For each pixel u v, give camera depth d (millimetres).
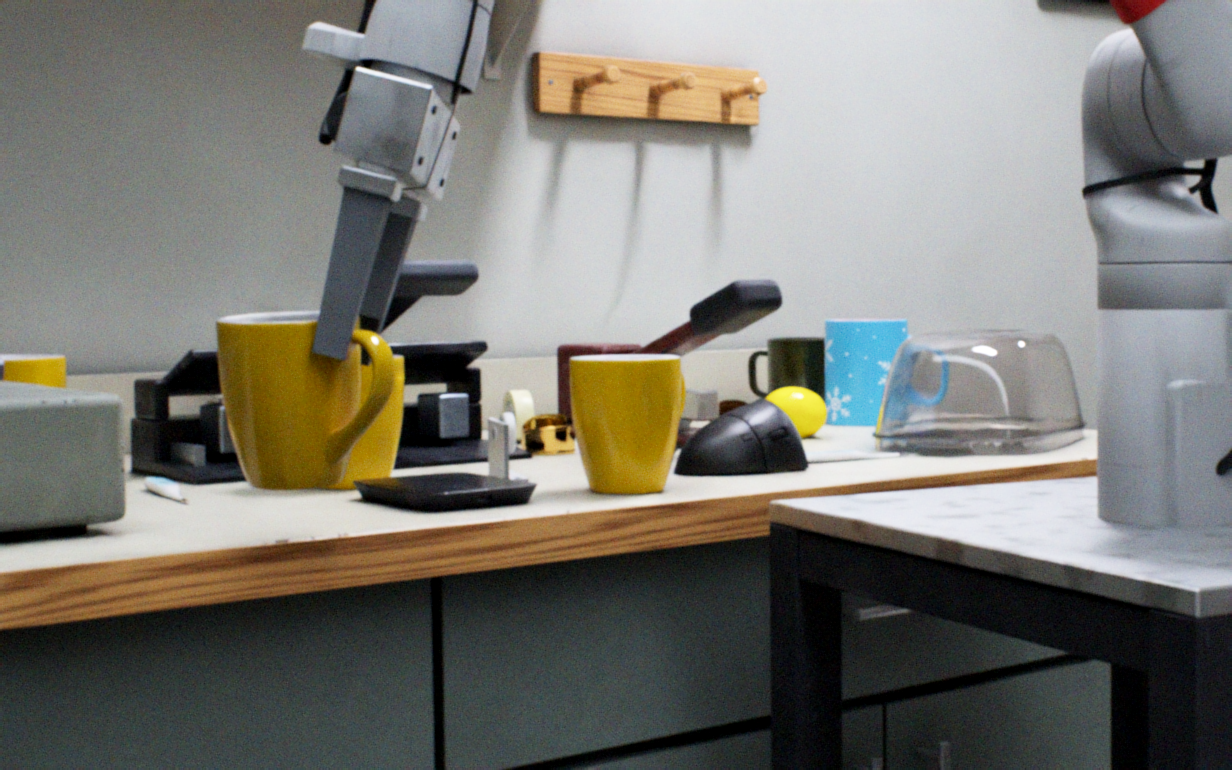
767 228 2377
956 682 1733
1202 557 1065
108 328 1835
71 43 1802
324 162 1978
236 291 1920
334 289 1121
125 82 1838
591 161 2199
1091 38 2770
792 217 2404
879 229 2504
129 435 1832
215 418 1603
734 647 1531
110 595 1132
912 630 1664
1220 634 967
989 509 1295
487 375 2094
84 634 1185
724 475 1586
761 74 2362
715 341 2329
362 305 1211
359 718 1312
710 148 2313
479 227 2103
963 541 1142
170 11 1865
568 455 1781
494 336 2121
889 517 1256
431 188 1193
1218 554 1076
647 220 2255
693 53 2291
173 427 1613
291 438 1141
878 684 1639
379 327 1211
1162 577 995
